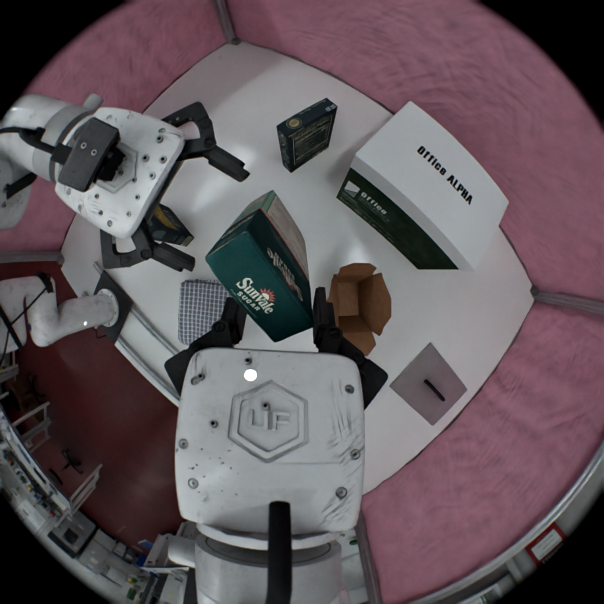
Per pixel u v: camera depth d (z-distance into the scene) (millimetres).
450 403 643
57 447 1812
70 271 578
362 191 430
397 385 627
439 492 485
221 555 51
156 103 491
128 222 135
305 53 430
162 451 1666
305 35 344
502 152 336
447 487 474
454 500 414
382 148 319
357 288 595
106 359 1528
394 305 602
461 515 351
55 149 54
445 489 474
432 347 611
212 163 168
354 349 155
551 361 415
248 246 136
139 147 114
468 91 261
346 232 574
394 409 651
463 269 381
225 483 76
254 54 467
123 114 95
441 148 315
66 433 1723
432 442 669
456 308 605
